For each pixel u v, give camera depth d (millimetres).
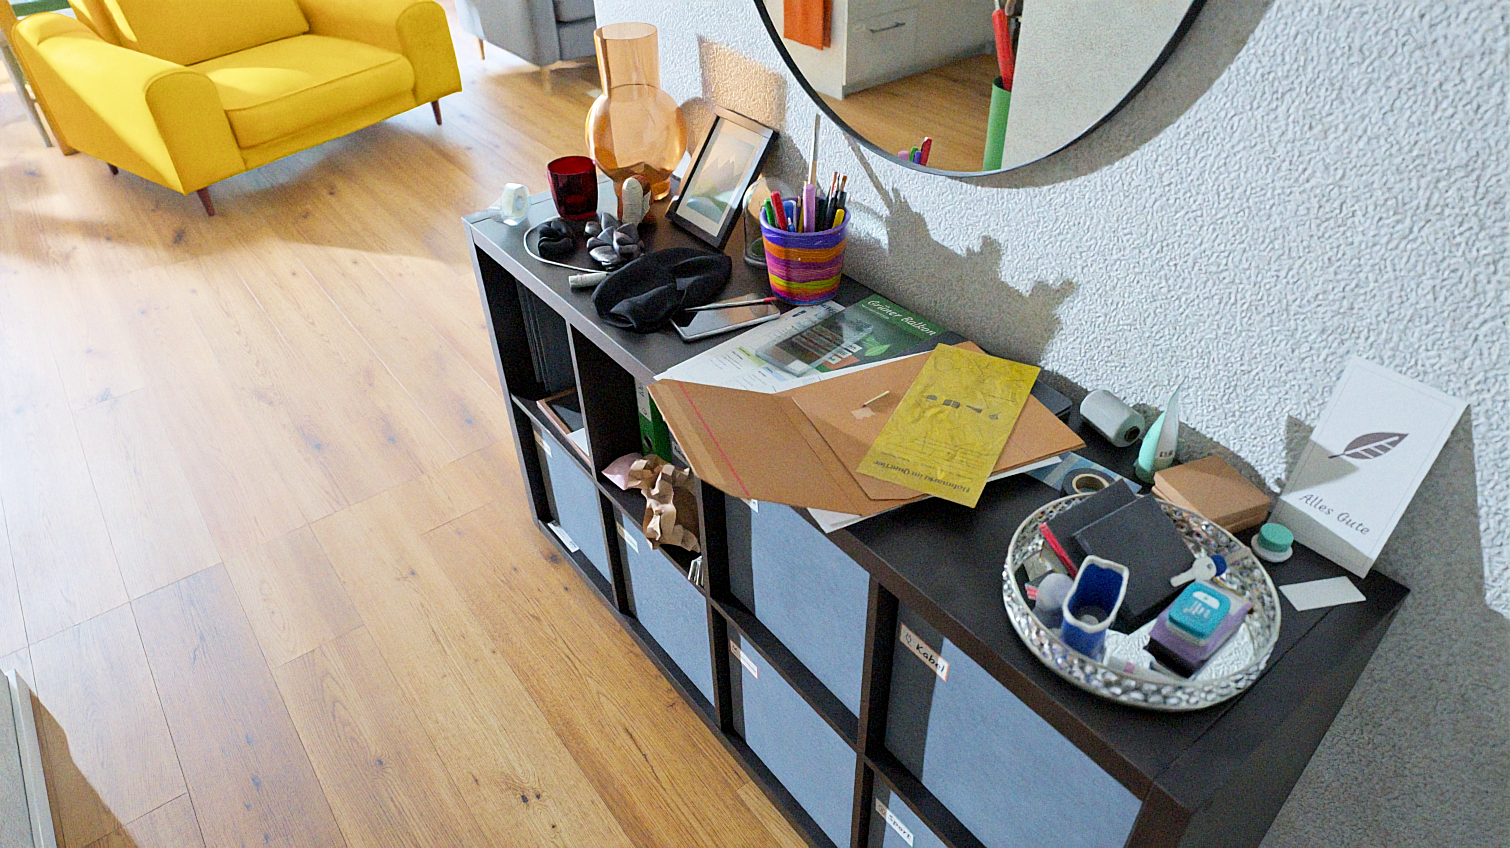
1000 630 924
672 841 1558
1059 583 918
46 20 3545
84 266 3249
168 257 3285
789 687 1401
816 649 1300
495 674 1835
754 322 1380
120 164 3570
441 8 3961
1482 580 911
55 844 1574
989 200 1224
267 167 3911
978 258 1281
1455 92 774
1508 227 781
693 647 1677
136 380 2681
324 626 1943
